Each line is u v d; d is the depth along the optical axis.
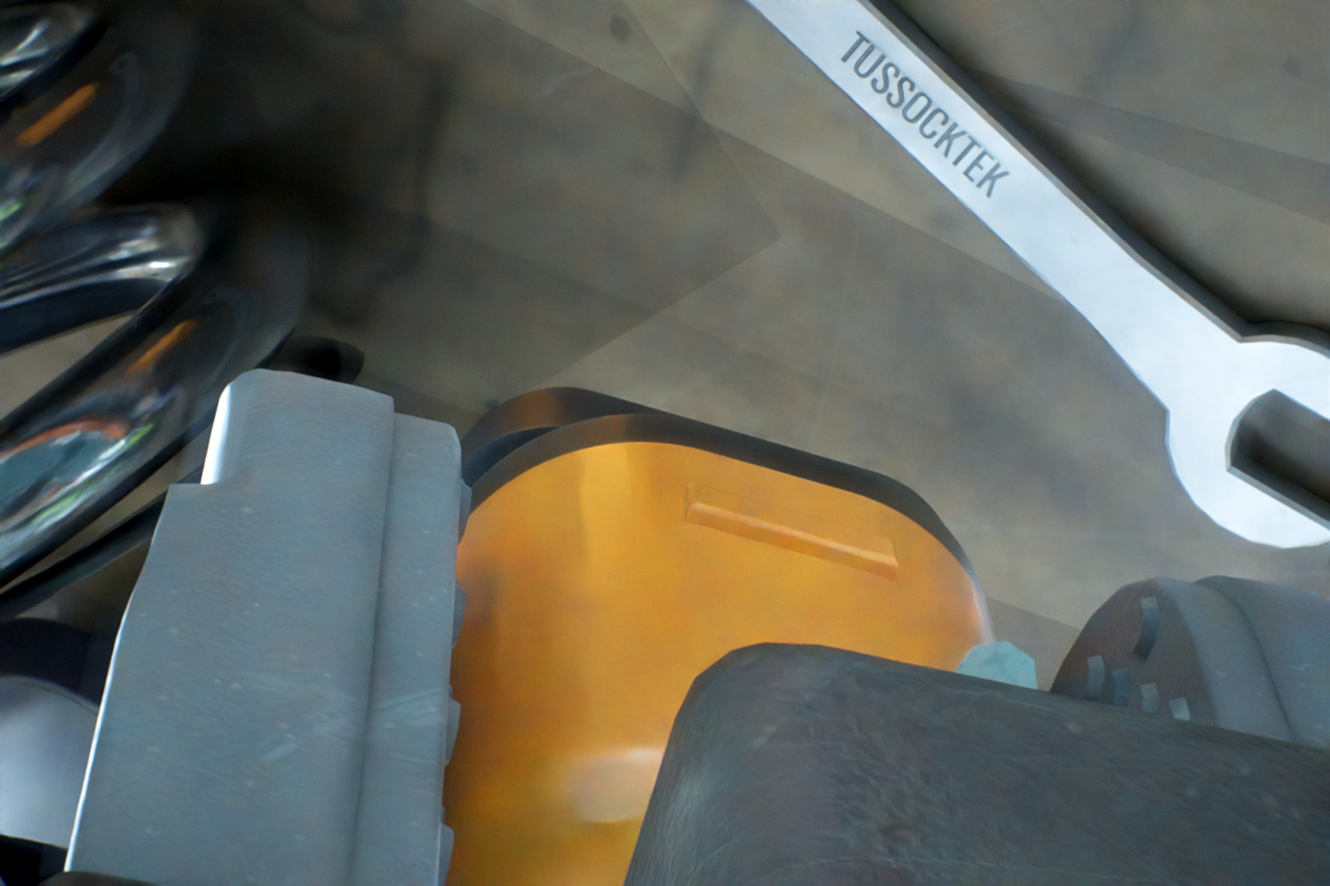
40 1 0.375
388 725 0.123
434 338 0.387
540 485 0.164
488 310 0.382
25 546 0.320
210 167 0.389
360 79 0.376
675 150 0.364
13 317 0.390
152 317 0.330
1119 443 0.357
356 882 0.114
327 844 0.114
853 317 0.364
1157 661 0.150
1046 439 0.361
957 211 0.354
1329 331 0.342
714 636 0.146
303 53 0.378
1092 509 0.362
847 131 0.355
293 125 0.382
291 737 0.119
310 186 0.385
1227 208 0.341
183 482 0.332
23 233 0.320
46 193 0.320
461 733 0.144
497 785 0.137
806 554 0.158
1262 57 0.333
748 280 0.367
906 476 0.370
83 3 0.361
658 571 0.152
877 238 0.359
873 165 0.355
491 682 0.146
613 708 0.139
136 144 0.331
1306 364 0.340
